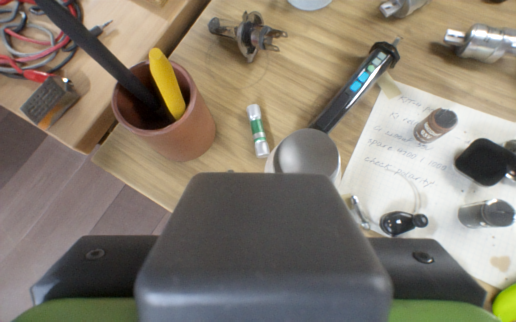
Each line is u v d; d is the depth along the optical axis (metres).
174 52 0.328
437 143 0.287
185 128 0.232
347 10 0.330
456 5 0.323
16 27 0.345
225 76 0.318
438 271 0.069
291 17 0.331
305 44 0.322
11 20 0.345
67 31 0.179
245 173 0.065
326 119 0.271
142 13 0.343
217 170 0.293
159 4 0.336
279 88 0.311
